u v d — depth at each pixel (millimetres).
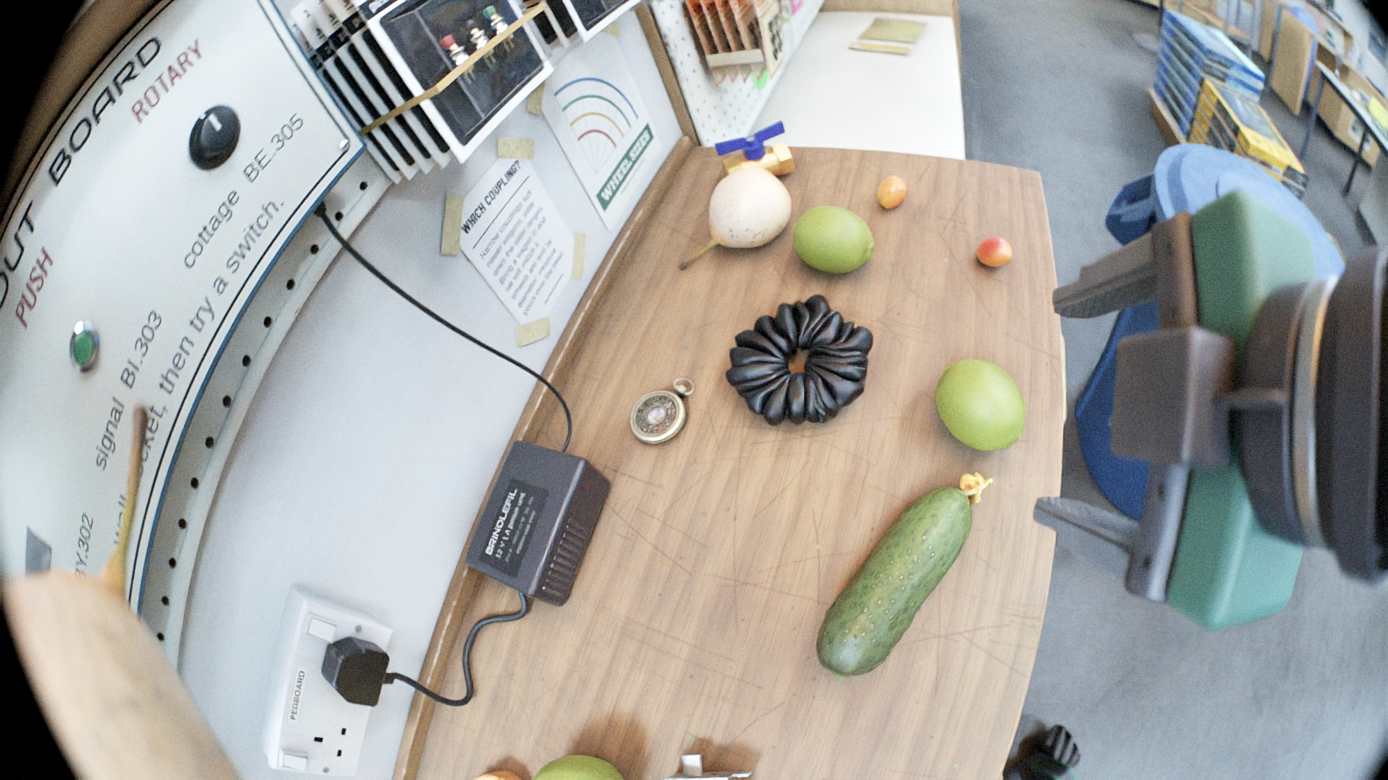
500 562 345
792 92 881
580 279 507
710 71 615
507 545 351
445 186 327
